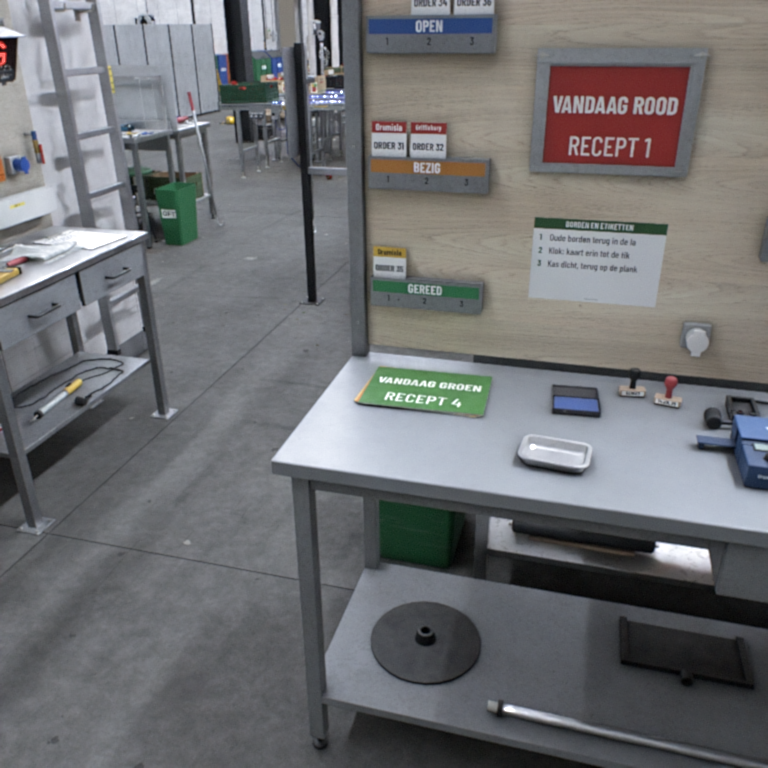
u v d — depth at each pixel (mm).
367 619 2104
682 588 2499
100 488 3072
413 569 2295
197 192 7055
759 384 1848
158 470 3192
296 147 4621
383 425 1678
